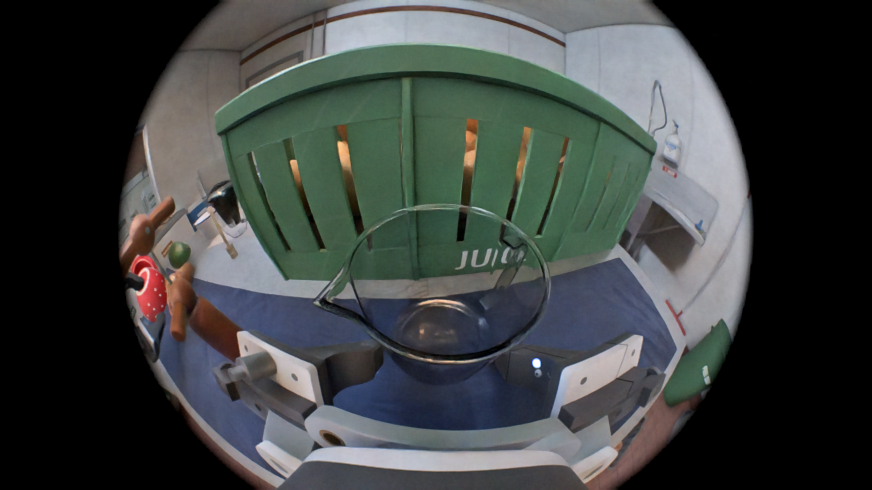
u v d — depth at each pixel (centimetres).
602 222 19.4
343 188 13.0
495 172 13.8
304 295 17.1
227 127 6.7
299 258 16.6
